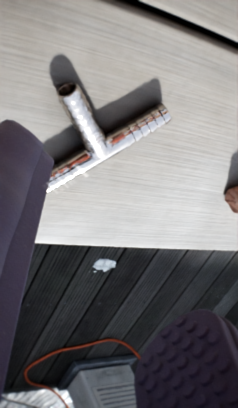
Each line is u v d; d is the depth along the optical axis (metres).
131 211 0.246
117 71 0.187
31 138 0.082
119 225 0.249
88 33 0.171
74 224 0.235
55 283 1.700
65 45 0.171
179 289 2.085
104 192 0.229
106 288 1.849
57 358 2.063
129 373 2.250
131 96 0.198
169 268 1.937
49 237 0.234
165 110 0.200
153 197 0.246
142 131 0.200
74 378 2.166
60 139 0.198
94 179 0.221
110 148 0.200
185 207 0.262
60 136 0.197
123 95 0.196
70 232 0.238
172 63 0.196
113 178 0.226
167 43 0.188
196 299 2.212
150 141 0.220
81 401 2.104
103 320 1.997
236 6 0.189
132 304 2.004
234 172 0.260
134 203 0.243
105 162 0.217
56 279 1.687
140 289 1.952
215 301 2.310
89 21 0.168
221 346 0.092
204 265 2.038
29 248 0.054
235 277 2.232
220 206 0.275
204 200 0.265
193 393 0.088
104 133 0.206
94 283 1.795
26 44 0.164
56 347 1.993
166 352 0.104
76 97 0.177
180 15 0.183
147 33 0.181
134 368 2.448
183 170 0.242
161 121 0.201
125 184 0.231
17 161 0.070
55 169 0.199
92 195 0.227
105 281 1.821
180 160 0.236
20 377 2.047
